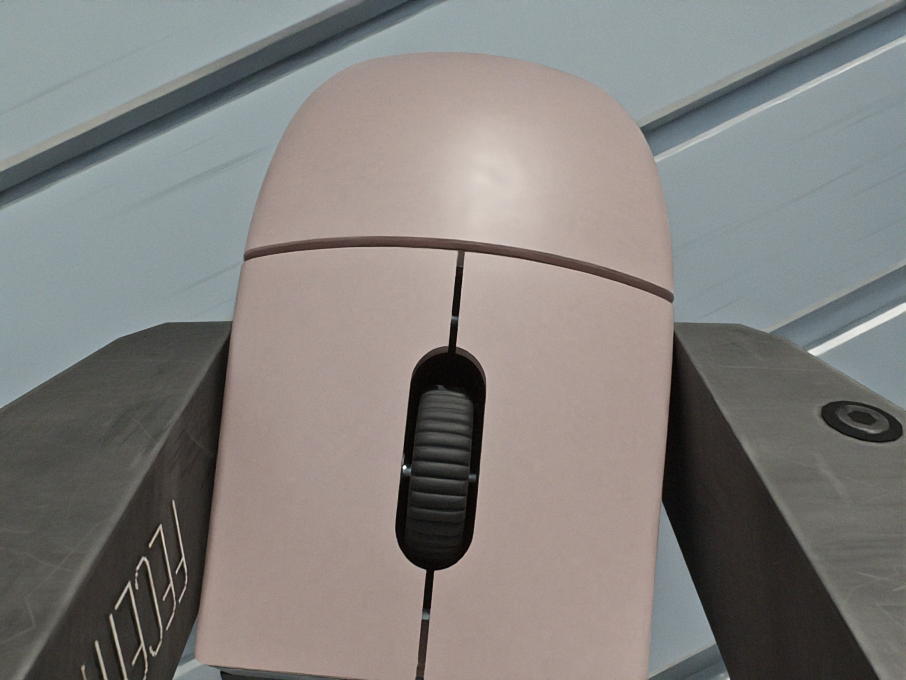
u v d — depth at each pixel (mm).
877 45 196
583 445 93
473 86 117
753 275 179
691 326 106
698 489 94
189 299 178
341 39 195
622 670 89
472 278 96
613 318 99
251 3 183
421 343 93
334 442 91
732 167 181
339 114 115
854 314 190
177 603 85
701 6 184
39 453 79
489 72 121
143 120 190
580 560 90
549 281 98
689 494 98
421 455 87
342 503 90
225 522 93
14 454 79
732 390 91
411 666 87
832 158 181
